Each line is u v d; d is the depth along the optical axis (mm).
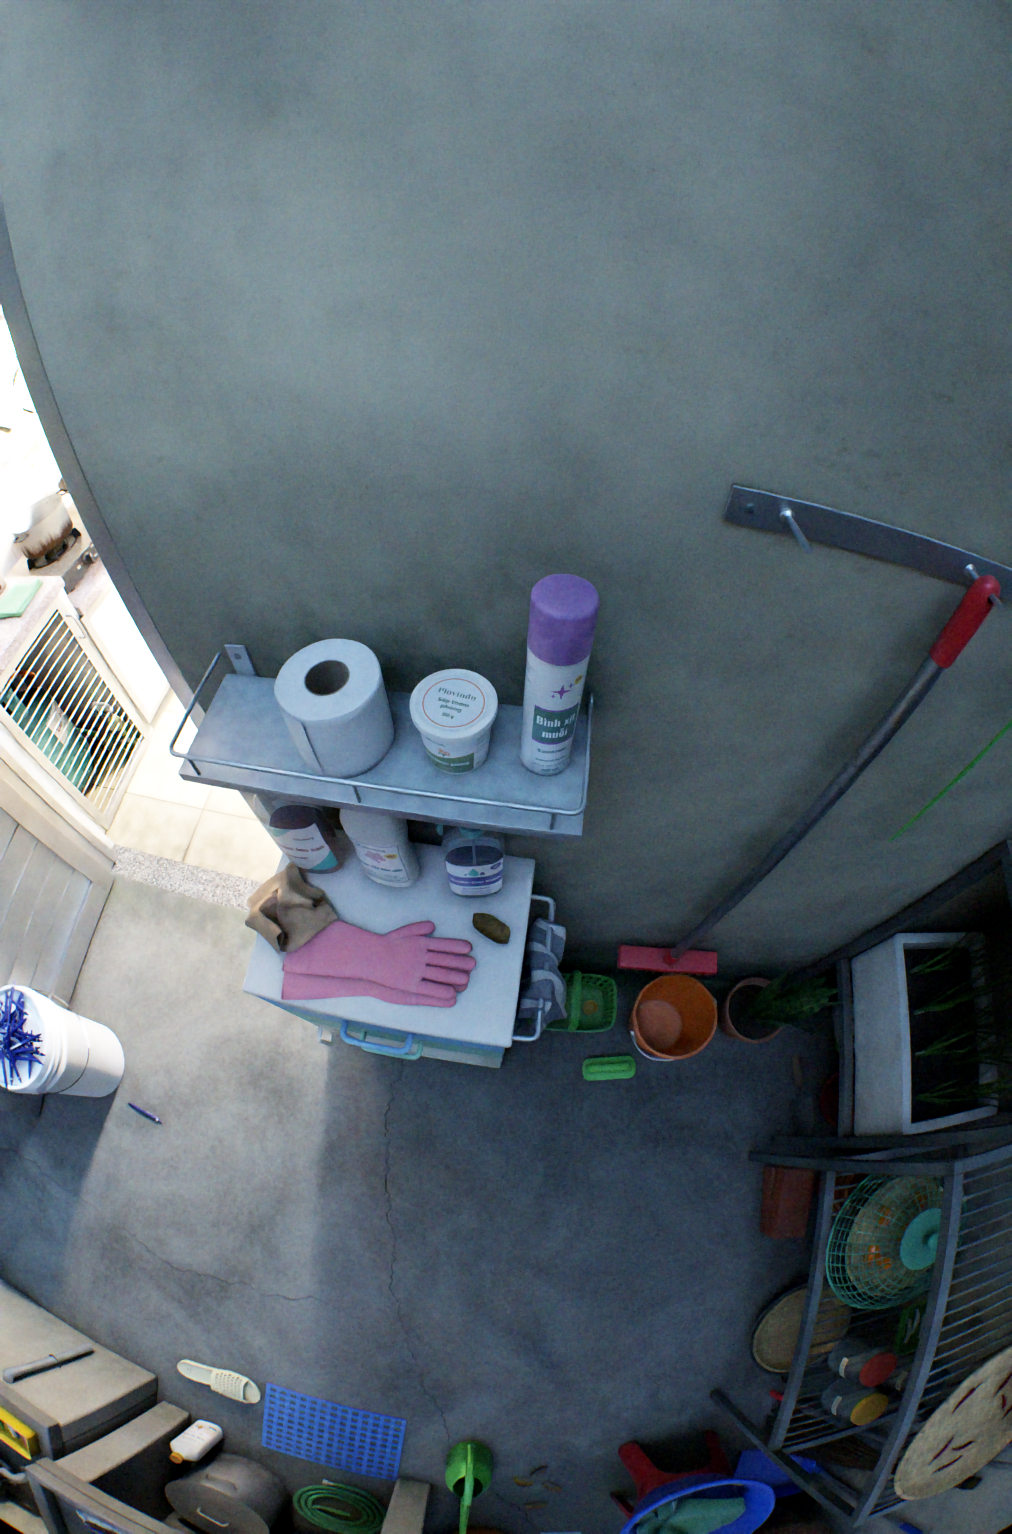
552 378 350
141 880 1728
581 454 397
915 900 996
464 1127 1367
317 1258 1100
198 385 363
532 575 502
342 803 576
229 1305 958
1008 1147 554
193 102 162
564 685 482
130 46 97
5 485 1501
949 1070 925
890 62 95
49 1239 931
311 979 831
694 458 384
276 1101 1368
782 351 299
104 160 181
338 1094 1399
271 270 287
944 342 252
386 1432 740
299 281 295
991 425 286
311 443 410
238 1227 1122
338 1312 1001
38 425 1568
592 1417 799
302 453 418
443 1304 1046
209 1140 1269
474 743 552
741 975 1549
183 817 1878
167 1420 554
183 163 203
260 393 371
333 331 329
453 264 286
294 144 207
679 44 135
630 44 141
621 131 196
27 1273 812
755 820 798
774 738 638
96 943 1578
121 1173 1149
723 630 519
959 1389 252
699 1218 1197
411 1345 955
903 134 140
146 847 1800
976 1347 425
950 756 610
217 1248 1069
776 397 329
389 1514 416
